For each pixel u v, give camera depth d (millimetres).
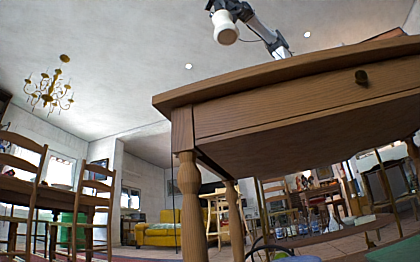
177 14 1872
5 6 1216
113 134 4175
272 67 420
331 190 2704
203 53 2438
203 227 388
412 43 326
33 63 1997
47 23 1582
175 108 509
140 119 3740
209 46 2340
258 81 448
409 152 644
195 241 359
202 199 6675
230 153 533
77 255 1991
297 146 548
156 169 7265
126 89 2877
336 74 411
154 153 6148
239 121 442
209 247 2943
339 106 383
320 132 469
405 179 1410
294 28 2143
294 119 404
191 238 362
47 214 2836
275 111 424
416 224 1147
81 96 2832
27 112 2872
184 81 2902
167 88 3001
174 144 464
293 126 416
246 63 2679
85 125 3664
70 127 3648
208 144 457
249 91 467
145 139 5136
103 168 1548
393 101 351
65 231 2608
